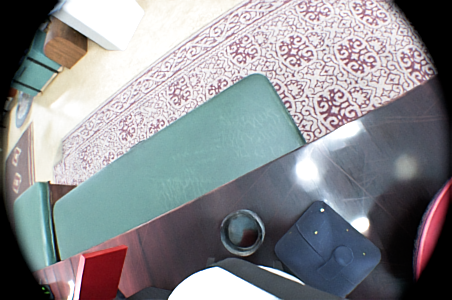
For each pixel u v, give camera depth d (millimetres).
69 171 1247
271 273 77
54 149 1382
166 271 210
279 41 862
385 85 675
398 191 148
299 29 838
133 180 476
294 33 843
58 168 1307
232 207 197
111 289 122
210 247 198
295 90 798
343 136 172
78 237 517
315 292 61
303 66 803
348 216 159
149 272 218
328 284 119
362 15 745
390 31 692
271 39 878
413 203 142
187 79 1009
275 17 892
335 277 118
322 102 751
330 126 726
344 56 748
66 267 273
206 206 207
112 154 1112
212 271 86
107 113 1195
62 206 575
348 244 123
